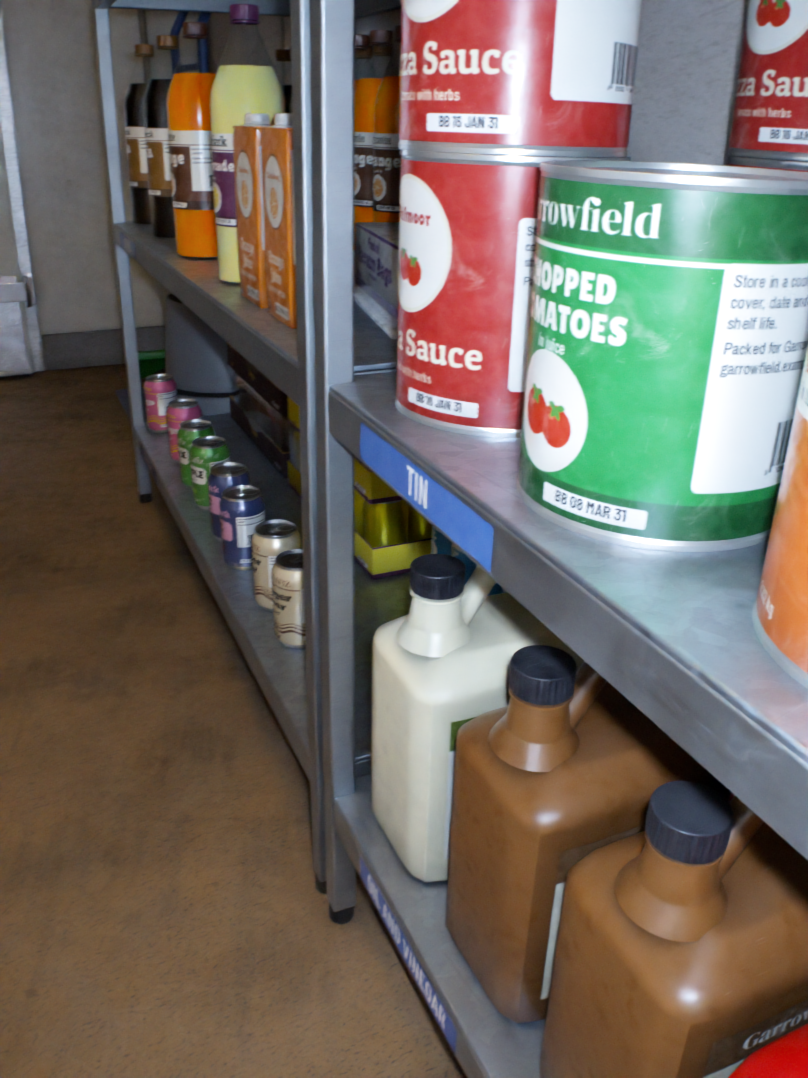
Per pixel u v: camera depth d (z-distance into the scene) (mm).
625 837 616
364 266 1051
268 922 975
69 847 1066
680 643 376
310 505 810
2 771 1185
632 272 410
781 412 436
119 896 1001
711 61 952
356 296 1050
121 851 1063
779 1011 485
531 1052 651
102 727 1279
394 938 783
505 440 606
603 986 519
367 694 1061
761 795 334
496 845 630
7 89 2646
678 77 1002
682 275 401
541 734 607
